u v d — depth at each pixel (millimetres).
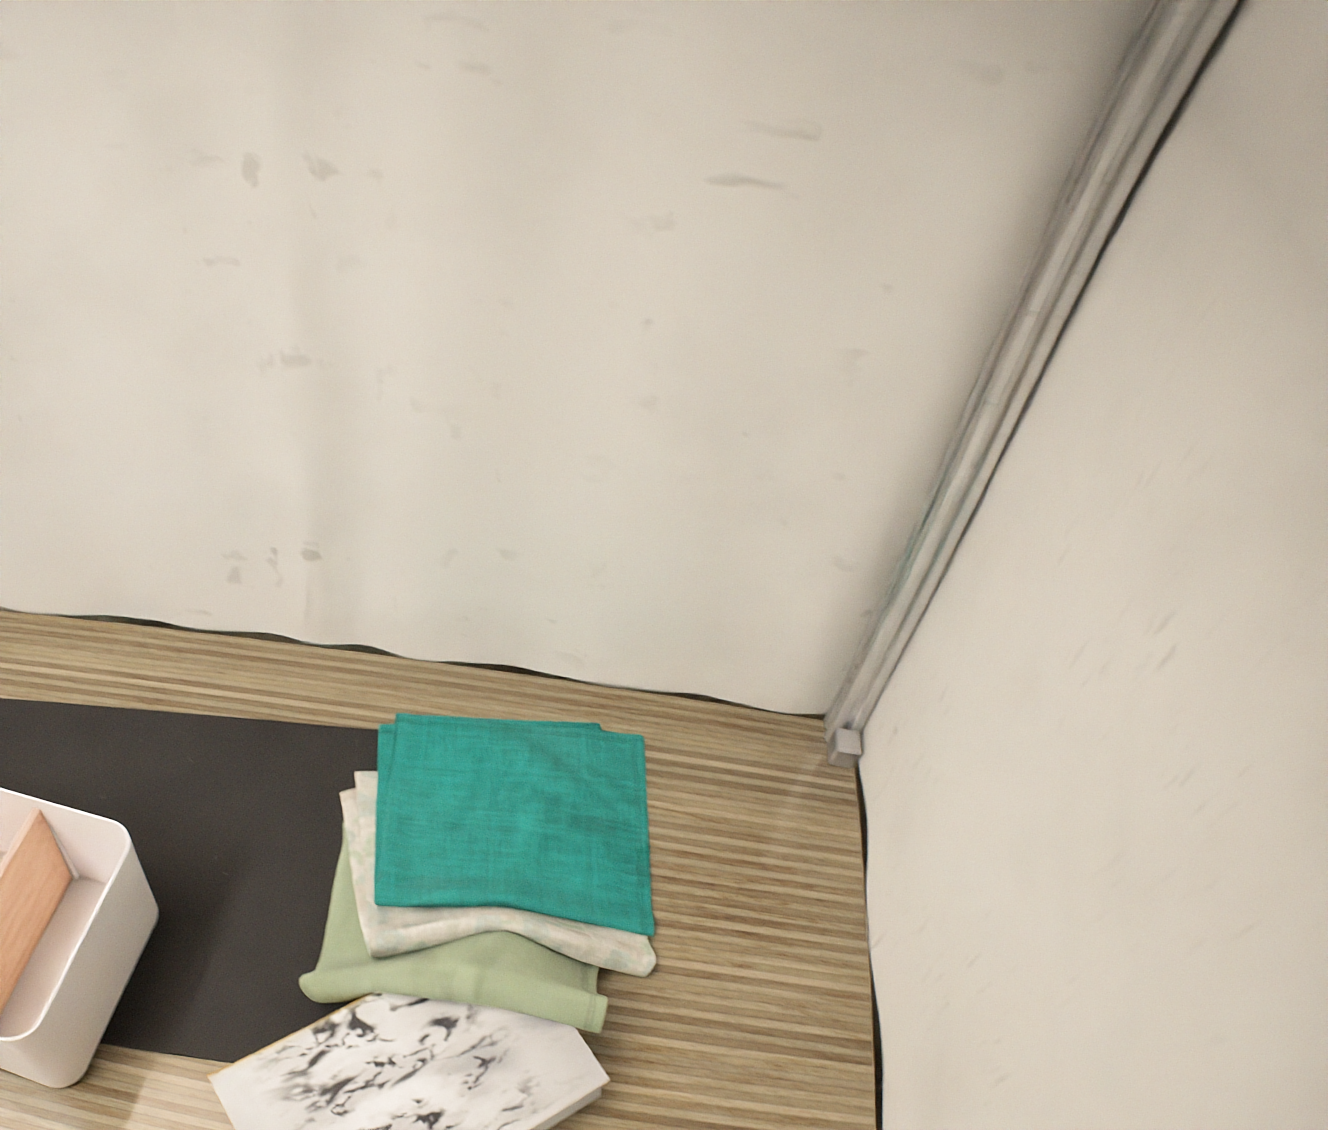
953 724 489
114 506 633
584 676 678
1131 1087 289
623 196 413
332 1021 507
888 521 524
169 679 685
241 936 568
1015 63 331
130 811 618
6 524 653
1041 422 416
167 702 673
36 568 686
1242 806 257
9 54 399
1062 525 388
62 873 572
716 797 625
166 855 599
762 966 557
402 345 498
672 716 664
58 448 598
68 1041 488
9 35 392
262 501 609
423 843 588
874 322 434
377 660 693
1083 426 377
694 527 558
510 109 389
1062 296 379
